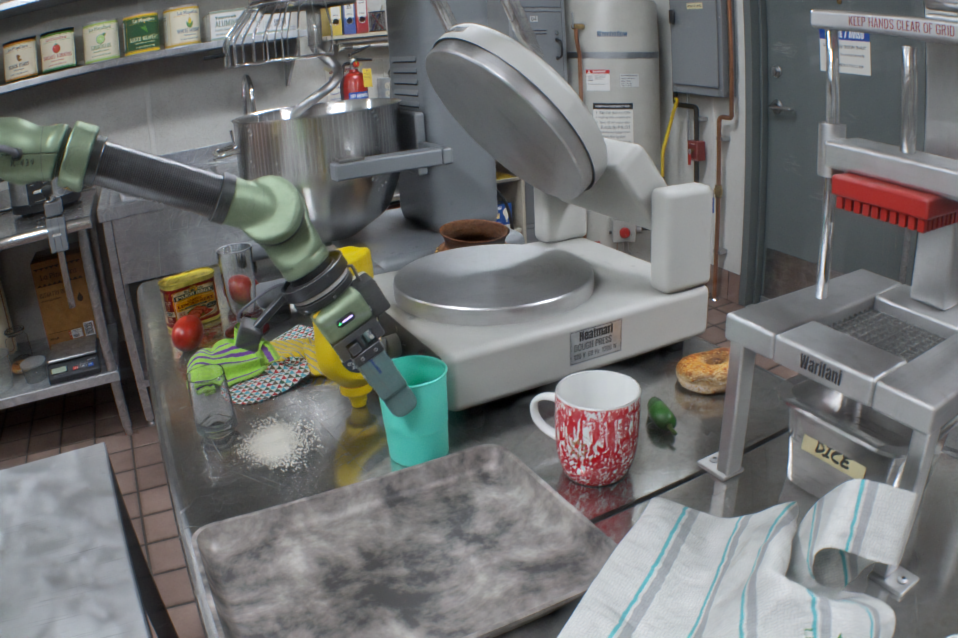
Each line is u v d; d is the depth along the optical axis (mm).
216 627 498
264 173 1201
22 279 2762
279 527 652
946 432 546
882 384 491
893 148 549
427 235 1388
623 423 672
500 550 621
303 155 1175
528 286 921
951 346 535
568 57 3413
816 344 564
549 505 660
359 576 594
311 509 666
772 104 3106
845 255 2936
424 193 1395
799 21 2819
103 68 2432
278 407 895
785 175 3158
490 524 658
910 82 503
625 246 3622
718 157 3321
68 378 2385
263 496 712
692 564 575
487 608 551
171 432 840
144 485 2249
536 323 864
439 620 541
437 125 1317
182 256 2500
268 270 1449
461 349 809
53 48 2348
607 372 735
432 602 561
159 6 2712
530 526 651
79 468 836
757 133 3171
